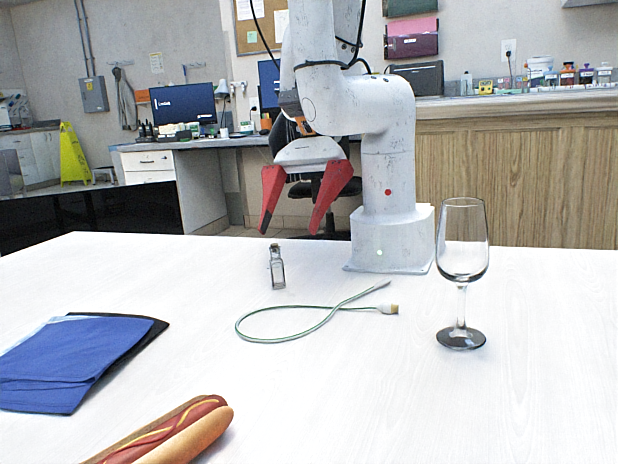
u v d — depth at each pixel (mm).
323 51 596
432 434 371
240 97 3594
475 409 395
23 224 2479
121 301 689
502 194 1691
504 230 1723
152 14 6355
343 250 833
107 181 7384
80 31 6794
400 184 694
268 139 2741
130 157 3371
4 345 579
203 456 368
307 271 747
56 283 787
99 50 6825
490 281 649
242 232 3775
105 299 701
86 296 719
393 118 668
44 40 7132
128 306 669
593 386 409
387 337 525
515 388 417
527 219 1677
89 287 756
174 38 6341
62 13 6873
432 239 757
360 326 555
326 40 593
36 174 7087
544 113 1536
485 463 337
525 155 1622
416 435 371
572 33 2723
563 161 1568
